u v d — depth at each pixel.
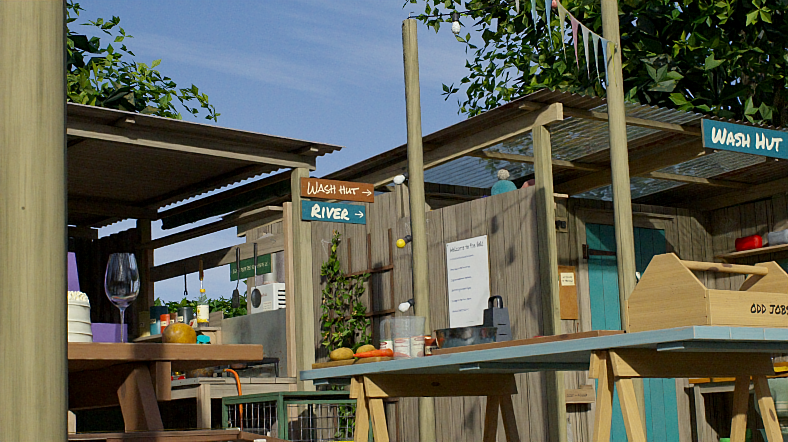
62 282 1.391
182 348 3.117
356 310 8.783
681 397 9.779
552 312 7.370
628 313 3.774
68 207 8.158
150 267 8.308
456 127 7.974
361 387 4.608
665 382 9.703
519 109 7.675
